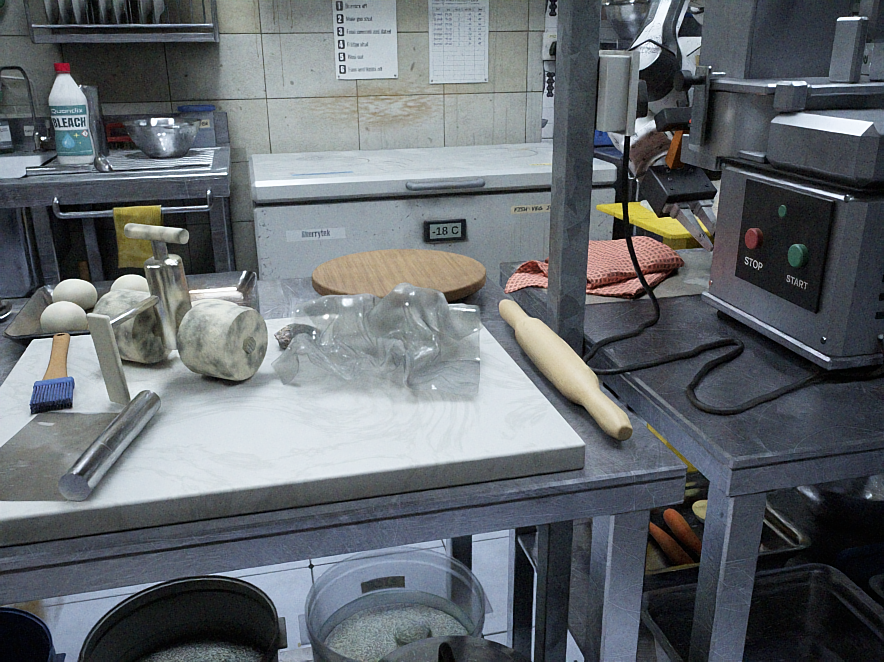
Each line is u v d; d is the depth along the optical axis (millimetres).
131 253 2011
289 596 1839
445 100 2798
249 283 1180
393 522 642
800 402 807
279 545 625
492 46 2774
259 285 1212
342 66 2677
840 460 732
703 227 1738
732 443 728
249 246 2809
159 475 635
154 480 628
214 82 2606
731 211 986
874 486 1515
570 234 943
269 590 1860
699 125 1017
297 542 628
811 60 1021
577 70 879
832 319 831
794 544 1333
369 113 2753
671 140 1294
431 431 702
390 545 649
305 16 2603
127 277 1097
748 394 827
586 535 1435
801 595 1180
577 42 869
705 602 806
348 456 661
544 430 701
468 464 657
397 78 2736
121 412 692
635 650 779
